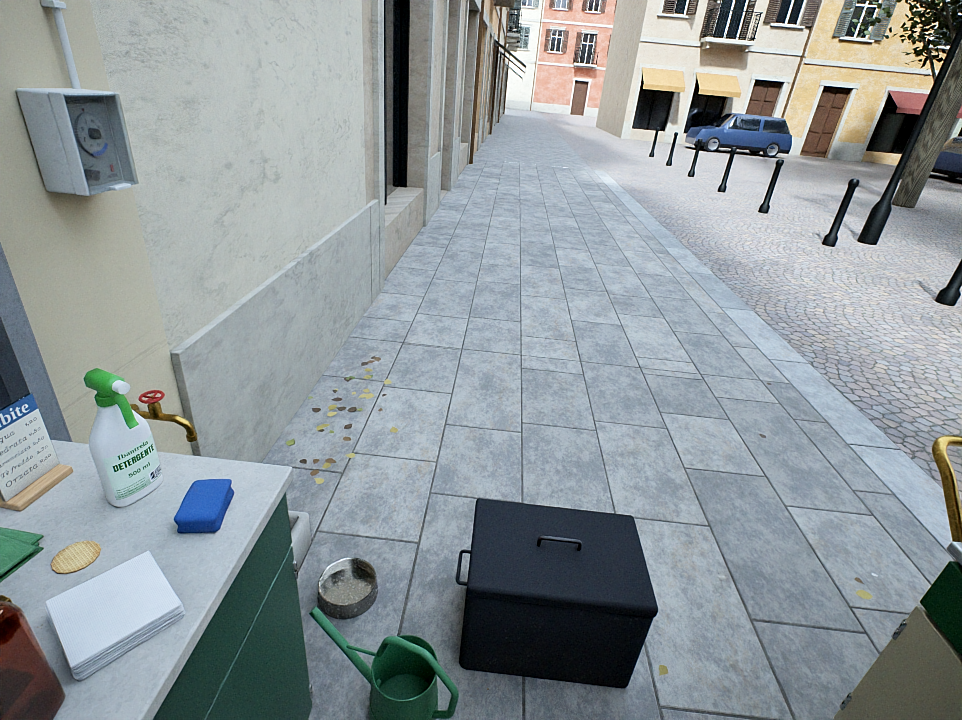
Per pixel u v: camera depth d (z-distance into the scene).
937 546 2.165
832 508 2.320
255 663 0.905
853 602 1.875
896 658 0.982
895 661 0.984
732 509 2.260
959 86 10.203
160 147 1.448
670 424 2.821
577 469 2.413
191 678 0.692
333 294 3.021
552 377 3.178
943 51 17.024
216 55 1.667
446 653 1.581
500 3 14.706
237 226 1.911
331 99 2.736
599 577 1.432
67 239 1.172
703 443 2.687
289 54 2.187
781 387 3.314
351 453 2.375
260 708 0.951
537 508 1.650
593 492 2.282
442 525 2.038
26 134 1.047
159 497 0.862
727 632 1.725
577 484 2.320
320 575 1.788
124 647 0.629
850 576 1.982
